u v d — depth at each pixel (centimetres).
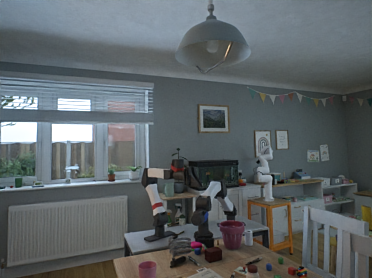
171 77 350.4
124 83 310.9
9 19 202.7
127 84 312.5
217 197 162.7
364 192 427.0
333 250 259.6
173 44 261.5
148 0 182.0
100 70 312.4
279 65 336.7
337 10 200.4
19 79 271.5
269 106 417.3
